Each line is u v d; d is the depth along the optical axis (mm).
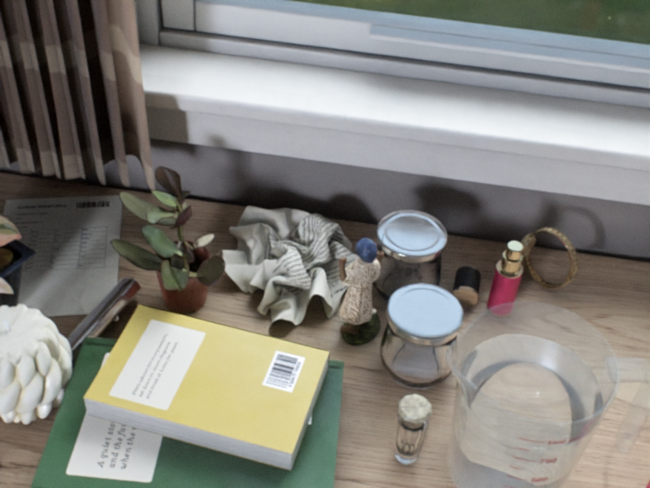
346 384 843
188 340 795
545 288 949
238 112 909
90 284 916
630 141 892
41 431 787
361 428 808
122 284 888
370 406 826
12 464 761
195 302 887
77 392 777
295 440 726
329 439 757
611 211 965
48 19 795
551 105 931
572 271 909
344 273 815
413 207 1000
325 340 880
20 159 906
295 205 1023
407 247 867
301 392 761
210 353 786
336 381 802
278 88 926
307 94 921
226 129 951
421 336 786
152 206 873
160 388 755
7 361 734
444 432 810
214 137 960
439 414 824
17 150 898
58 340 784
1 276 814
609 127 908
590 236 992
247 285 918
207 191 1028
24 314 768
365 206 1009
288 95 917
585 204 963
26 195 1011
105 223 983
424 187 980
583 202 962
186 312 893
